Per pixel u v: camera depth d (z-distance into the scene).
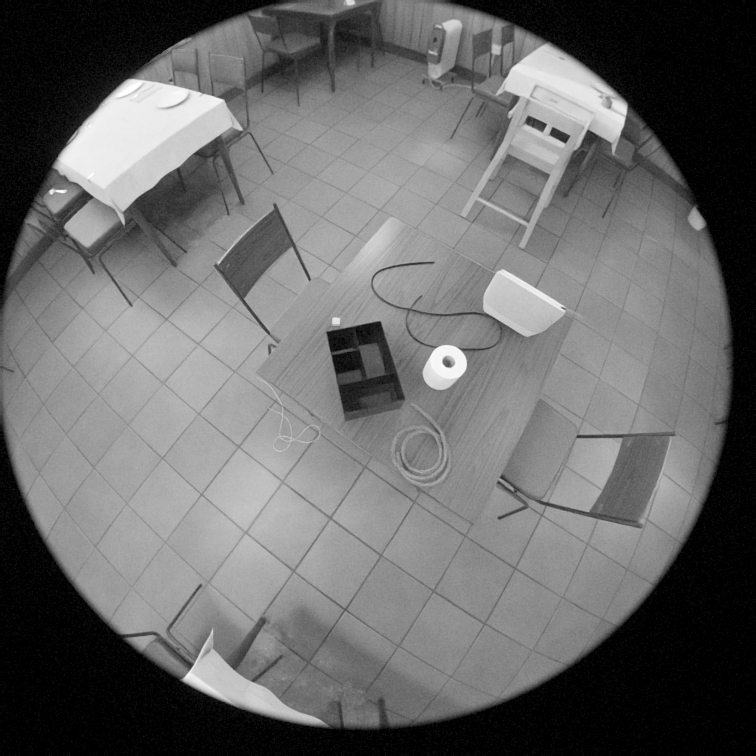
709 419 1.734
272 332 1.379
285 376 1.003
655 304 2.034
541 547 1.489
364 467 1.623
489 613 1.381
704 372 1.853
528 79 1.787
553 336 1.074
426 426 0.955
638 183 2.520
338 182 2.348
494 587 1.425
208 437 1.656
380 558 1.471
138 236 2.145
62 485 1.525
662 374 1.840
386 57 3.142
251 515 1.526
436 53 2.510
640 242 2.241
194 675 0.689
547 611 1.377
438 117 2.701
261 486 1.577
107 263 2.056
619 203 2.391
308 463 1.623
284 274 2.033
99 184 1.324
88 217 1.624
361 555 1.474
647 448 0.949
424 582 1.433
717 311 2.048
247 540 1.483
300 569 1.443
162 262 2.060
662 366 1.860
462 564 1.464
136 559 1.421
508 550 1.486
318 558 1.464
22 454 1.564
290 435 1.671
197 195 2.289
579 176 2.154
